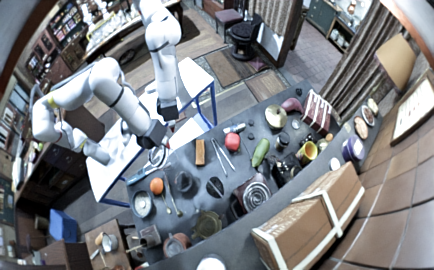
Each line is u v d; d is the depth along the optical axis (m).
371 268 0.075
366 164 0.317
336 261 0.146
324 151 0.365
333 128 0.790
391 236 0.075
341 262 0.136
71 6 1.399
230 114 1.884
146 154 1.689
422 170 0.063
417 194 0.058
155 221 0.609
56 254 0.392
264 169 0.705
